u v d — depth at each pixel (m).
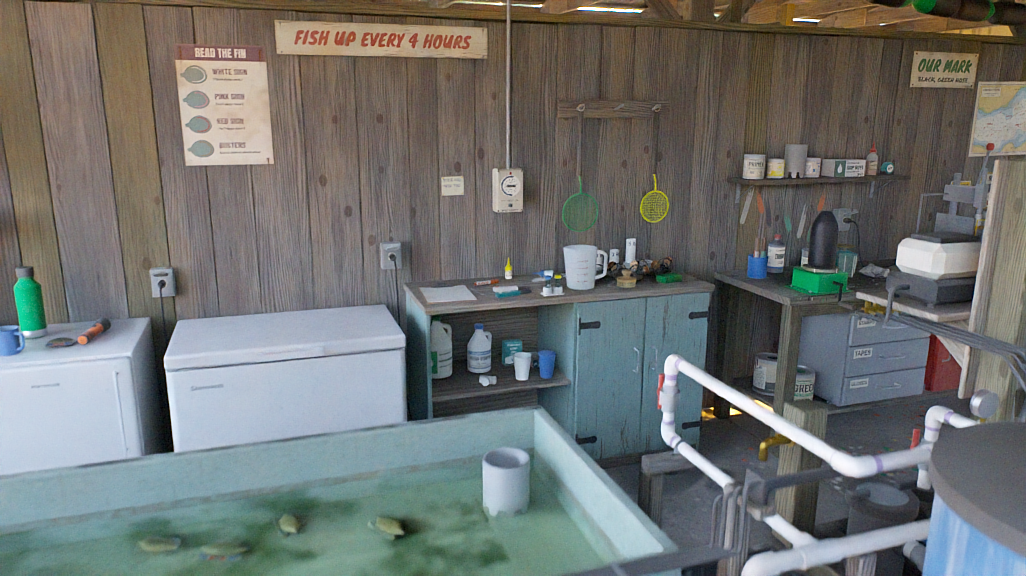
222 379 2.776
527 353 3.479
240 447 1.714
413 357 3.488
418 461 1.867
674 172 3.920
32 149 2.957
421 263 3.585
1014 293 1.858
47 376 2.601
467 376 3.495
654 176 3.777
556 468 1.819
